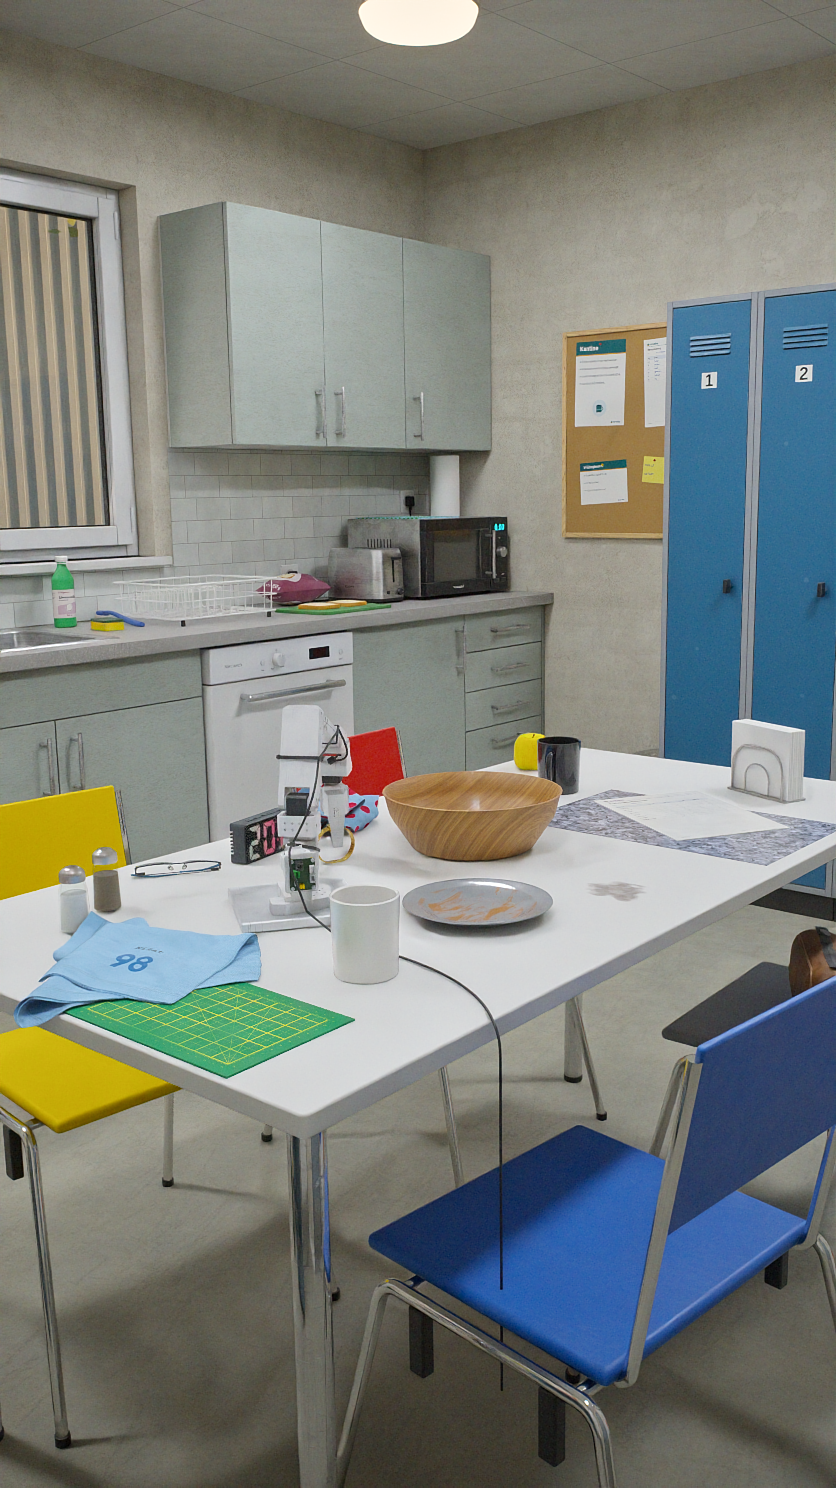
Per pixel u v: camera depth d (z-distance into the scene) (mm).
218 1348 2022
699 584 4060
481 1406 1885
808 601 3841
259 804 3969
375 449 4787
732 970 3578
